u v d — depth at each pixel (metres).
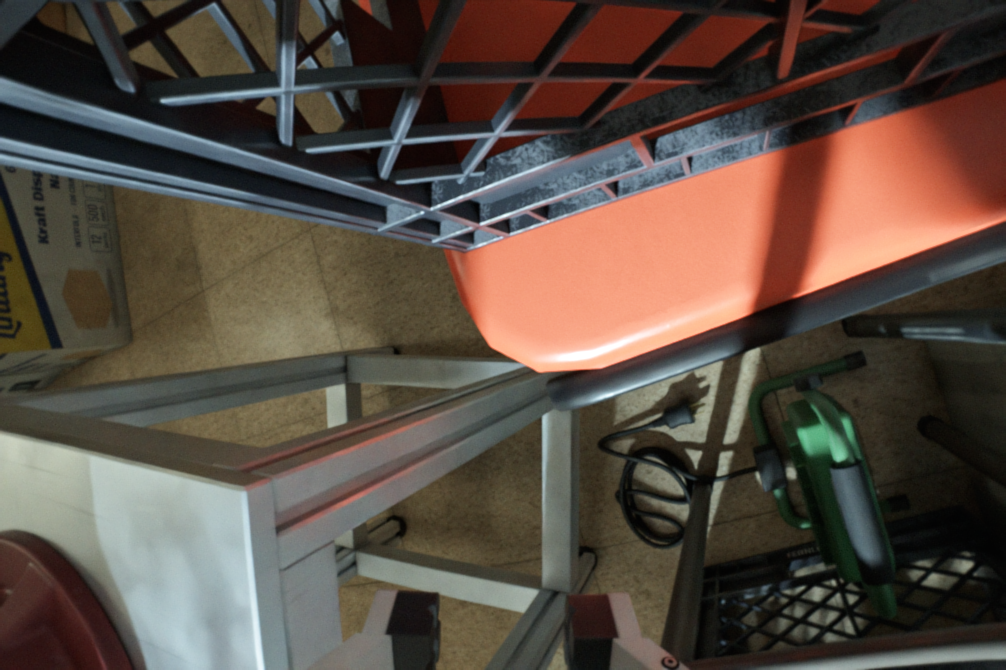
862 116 0.223
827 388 0.637
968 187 0.216
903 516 0.607
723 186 0.254
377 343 0.886
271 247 0.969
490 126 0.170
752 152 0.243
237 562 0.199
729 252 0.257
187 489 0.209
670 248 0.266
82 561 0.246
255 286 0.988
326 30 0.216
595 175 0.234
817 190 0.239
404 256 0.859
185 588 0.214
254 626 0.198
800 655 0.292
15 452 0.268
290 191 0.173
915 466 0.600
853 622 0.465
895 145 0.224
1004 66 0.202
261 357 0.990
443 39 0.113
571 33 0.123
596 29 0.273
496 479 0.816
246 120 0.130
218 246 1.025
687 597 0.403
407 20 0.292
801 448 0.495
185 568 0.213
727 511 0.689
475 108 0.302
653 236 0.269
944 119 0.216
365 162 0.177
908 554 0.532
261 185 0.161
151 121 0.105
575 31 0.122
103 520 0.236
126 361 1.166
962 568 0.584
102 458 0.233
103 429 0.292
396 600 0.120
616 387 0.320
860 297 0.267
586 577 0.698
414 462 0.317
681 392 0.707
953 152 0.216
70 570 0.247
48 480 0.255
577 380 0.333
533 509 0.795
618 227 0.275
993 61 0.203
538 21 0.285
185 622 0.216
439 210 0.221
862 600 0.501
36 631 0.241
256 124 0.134
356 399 0.766
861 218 0.233
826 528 0.474
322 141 0.150
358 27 0.239
